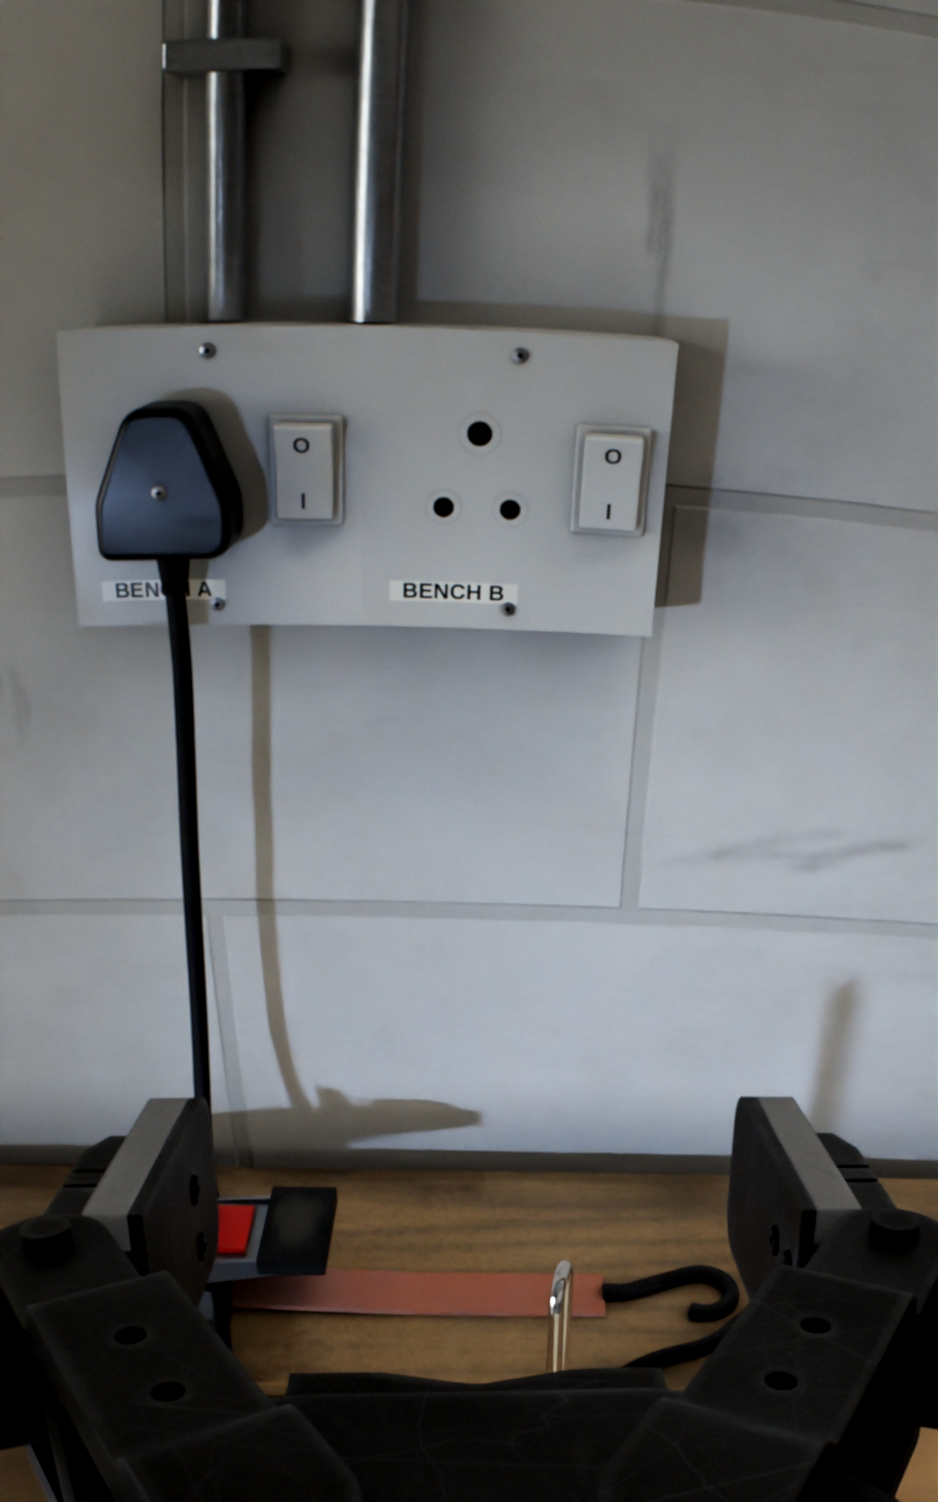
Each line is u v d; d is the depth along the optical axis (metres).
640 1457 0.083
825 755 0.589
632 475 0.455
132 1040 0.647
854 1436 0.097
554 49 0.392
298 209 0.420
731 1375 0.097
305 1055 0.664
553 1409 0.102
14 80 0.372
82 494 0.441
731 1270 0.650
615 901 0.627
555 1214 0.671
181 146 0.398
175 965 0.624
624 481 0.457
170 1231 0.141
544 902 0.624
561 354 0.431
